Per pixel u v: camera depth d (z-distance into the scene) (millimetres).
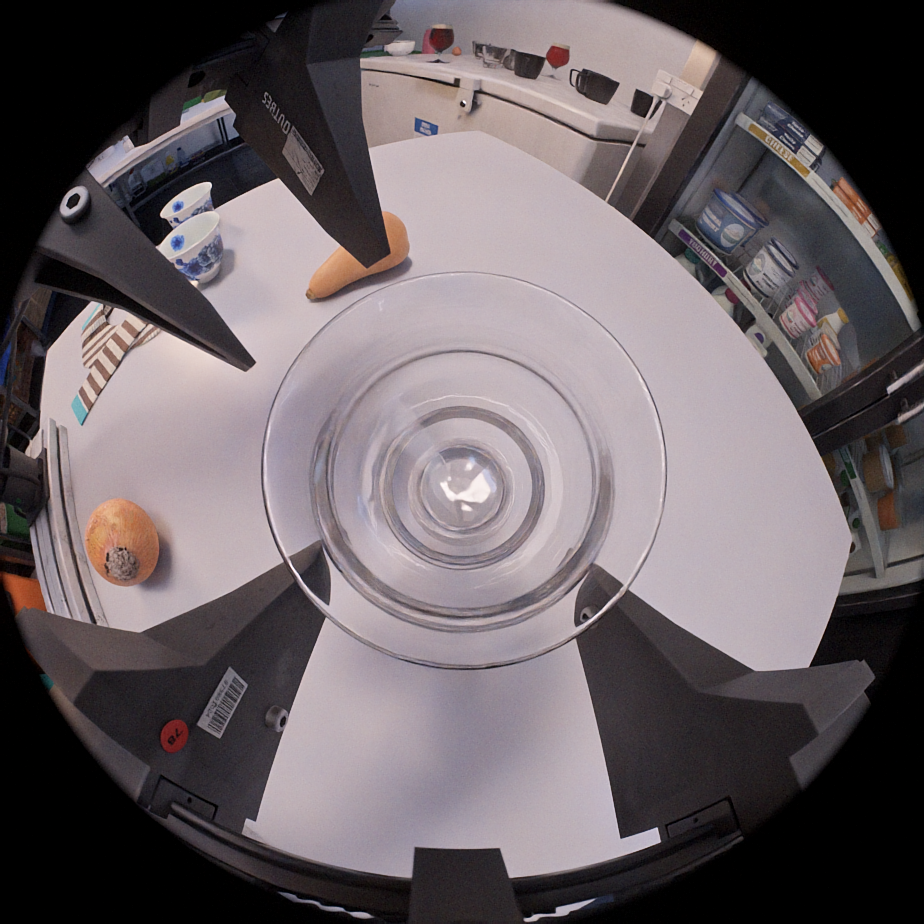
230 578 221
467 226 377
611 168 619
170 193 1491
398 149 452
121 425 240
